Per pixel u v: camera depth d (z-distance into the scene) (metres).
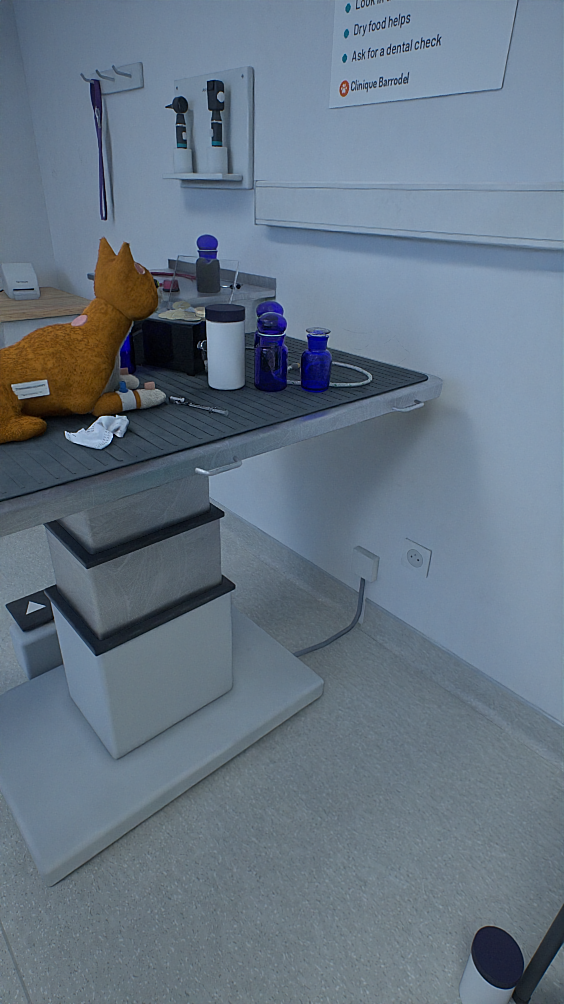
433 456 1.351
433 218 1.122
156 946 1.000
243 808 1.220
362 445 1.516
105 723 1.182
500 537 1.279
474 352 1.192
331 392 1.074
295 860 1.129
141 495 1.036
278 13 1.314
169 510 1.093
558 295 1.036
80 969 0.970
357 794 1.254
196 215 1.757
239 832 1.175
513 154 1.024
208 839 1.161
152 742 1.271
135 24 1.706
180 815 1.204
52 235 2.585
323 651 1.640
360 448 1.524
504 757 1.347
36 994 0.941
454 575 1.412
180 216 1.820
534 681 1.328
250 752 1.340
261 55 1.385
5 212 2.451
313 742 1.369
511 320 1.114
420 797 1.253
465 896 1.082
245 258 1.646
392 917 1.047
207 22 1.487
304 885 1.090
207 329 1.028
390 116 1.180
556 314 1.048
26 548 2.070
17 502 0.680
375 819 1.206
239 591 1.876
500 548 1.288
